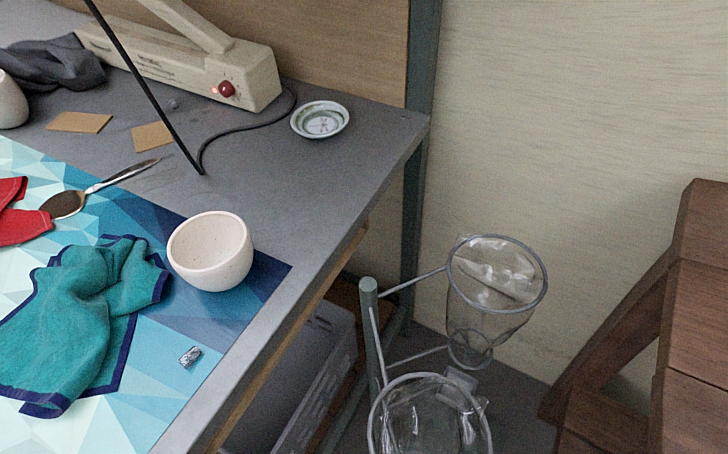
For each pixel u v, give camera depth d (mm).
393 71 683
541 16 590
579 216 783
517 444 1156
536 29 603
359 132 688
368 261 1287
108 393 441
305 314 665
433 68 669
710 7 523
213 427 427
